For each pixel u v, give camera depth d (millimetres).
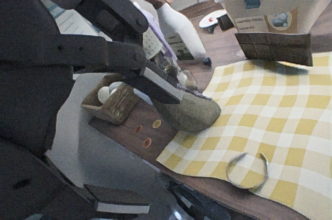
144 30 91
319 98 238
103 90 661
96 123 674
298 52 268
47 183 54
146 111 517
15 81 52
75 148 706
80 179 725
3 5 52
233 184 234
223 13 516
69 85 67
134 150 429
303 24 318
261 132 272
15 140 52
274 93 301
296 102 261
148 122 473
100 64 70
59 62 57
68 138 683
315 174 186
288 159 216
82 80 703
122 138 496
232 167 263
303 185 185
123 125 542
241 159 263
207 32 630
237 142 285
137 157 923
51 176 55
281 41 283
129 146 452
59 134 656
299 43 252
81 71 85
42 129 58
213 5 711
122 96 539
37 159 53
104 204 77
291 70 307
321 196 176
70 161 692
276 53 321
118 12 79
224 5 395
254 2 325
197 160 306
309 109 238
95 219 1256
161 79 102
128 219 91
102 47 70
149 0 440
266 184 214
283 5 303
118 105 527
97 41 68
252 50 370
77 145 712
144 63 92
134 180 924
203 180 278
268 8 326
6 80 51
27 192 51
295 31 326
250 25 399
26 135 54
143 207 94
